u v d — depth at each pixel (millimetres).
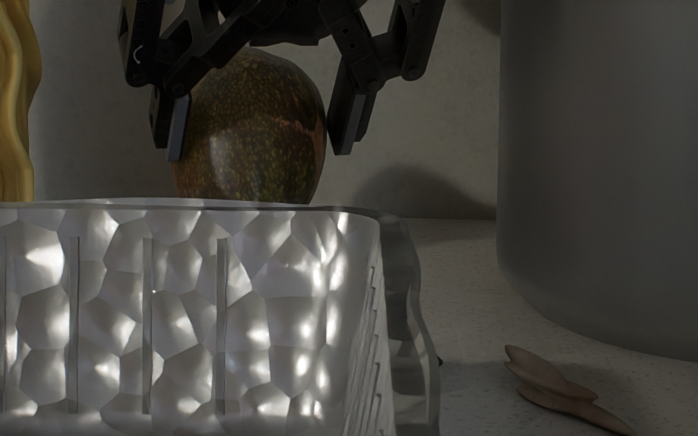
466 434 538
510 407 565
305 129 741
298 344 526
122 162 876
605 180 616
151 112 729
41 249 526
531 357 568
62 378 526
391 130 863
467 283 733
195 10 700
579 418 554
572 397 550
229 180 721
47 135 877
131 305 526
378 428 364
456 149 862
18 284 526
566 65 627
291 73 749
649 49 597
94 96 872
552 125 637
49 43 869
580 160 625
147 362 525
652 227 605
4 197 793
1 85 783
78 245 526
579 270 631
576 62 622
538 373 562
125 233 527
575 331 654
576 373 604
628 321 617
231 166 721
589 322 634
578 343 642
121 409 526
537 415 557
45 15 867
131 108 871
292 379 526
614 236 616
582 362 617
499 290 721
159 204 533
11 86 780
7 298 526
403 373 359
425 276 744
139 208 528
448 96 858
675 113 595
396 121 862
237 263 526
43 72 872
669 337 610
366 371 421
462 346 636
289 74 747
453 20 851
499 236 696
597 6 611
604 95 612
